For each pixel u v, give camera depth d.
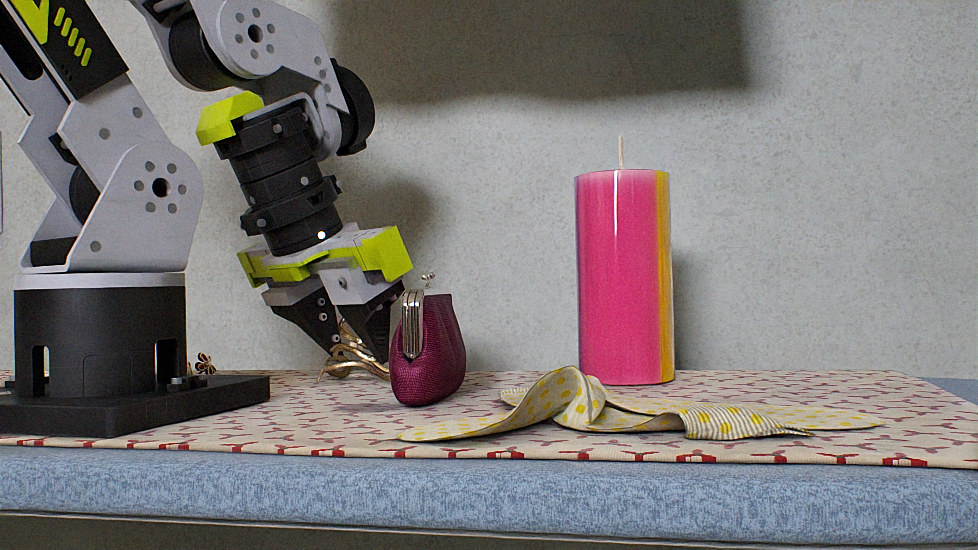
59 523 0.911
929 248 0.719
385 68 0.830
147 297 0.478
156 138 0.504
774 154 0.748
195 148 0.877
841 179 0.735
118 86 0.486
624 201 0.580
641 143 0.774
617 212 0.581
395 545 0.825
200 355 0.693
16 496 0.383
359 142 0.657
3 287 0.929
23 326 0.467
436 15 0.819
